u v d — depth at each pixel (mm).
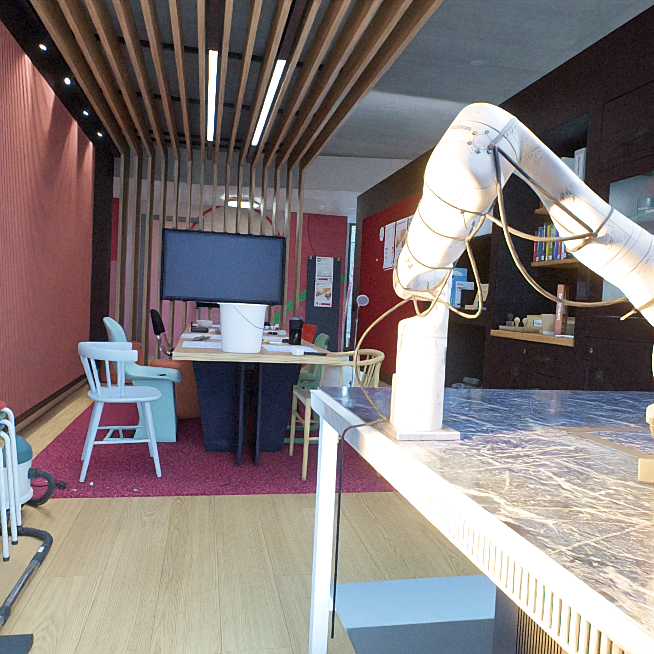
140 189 7463
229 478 3326
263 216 7406
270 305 7550
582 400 1641
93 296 6218
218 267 7306
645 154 2357
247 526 2679
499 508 713
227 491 3105
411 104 5596
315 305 9912
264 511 2878
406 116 5959
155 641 1759
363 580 2213
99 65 4461
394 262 5401
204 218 9518
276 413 3929
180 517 2747
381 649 1381
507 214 3508
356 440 1148
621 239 664
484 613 1567
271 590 2102
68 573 2153
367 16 3354
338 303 9997
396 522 2819
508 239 660
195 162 7758
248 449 3970
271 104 5300
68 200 4933
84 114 5157
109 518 2692
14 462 2228
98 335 6609
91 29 4120
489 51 4363
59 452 3677
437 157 666
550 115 3029
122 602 1971
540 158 674
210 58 4132
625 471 912
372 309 6070
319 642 1644
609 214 665
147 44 4368
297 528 2685
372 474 3540
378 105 5671
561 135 3109
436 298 943
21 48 3575
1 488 2131
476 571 2336
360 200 6744
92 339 6259
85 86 4743
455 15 3851
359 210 6771
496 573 616
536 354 3070
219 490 3108
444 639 1435
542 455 987
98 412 3186
